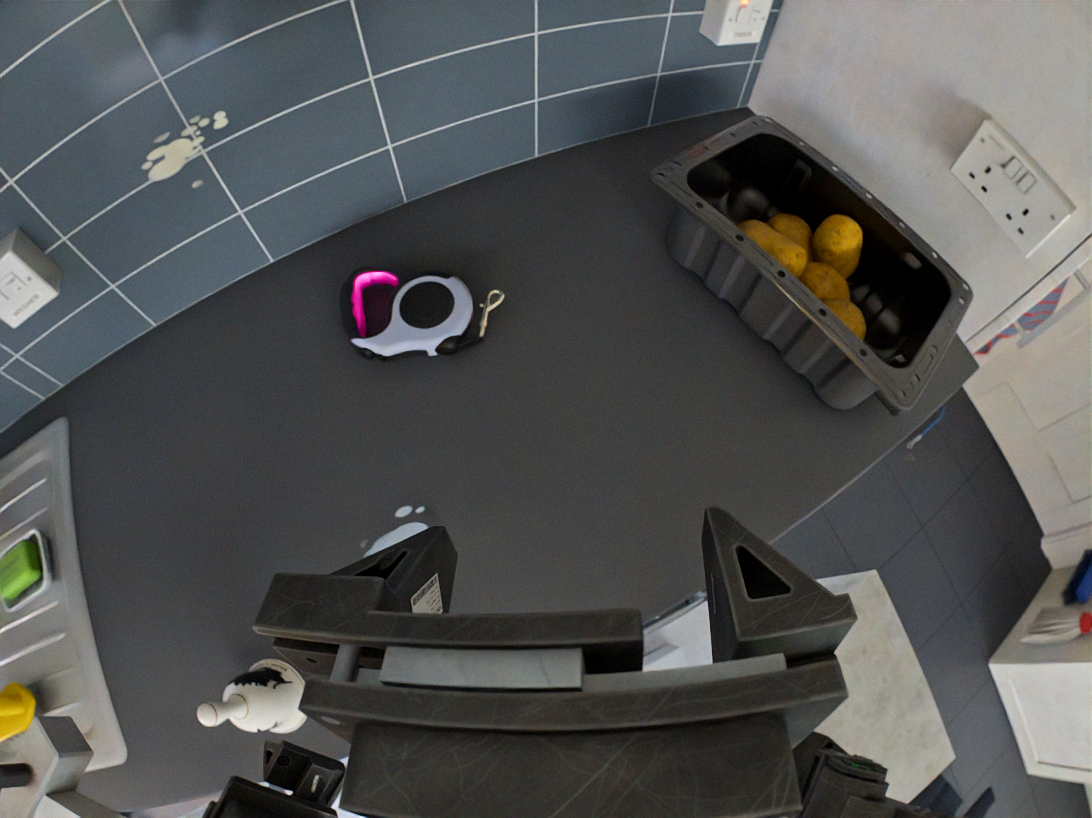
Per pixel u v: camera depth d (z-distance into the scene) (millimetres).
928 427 1526
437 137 582
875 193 625
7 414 492
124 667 393
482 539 475
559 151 701
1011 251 445
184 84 348
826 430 522
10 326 405
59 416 519
